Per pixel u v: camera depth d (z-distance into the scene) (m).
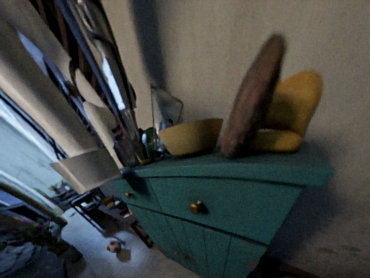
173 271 1.003
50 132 0.171
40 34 0.346
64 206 3.978
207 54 0.264
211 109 0.345
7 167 2.793
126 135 0.657
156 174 0.250
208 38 0.252
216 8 0.233
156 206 0.397
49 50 0.359
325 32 0.197
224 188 0.192
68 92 0.638
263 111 0.103
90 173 0.219
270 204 0.164
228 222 0.250
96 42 0.241
